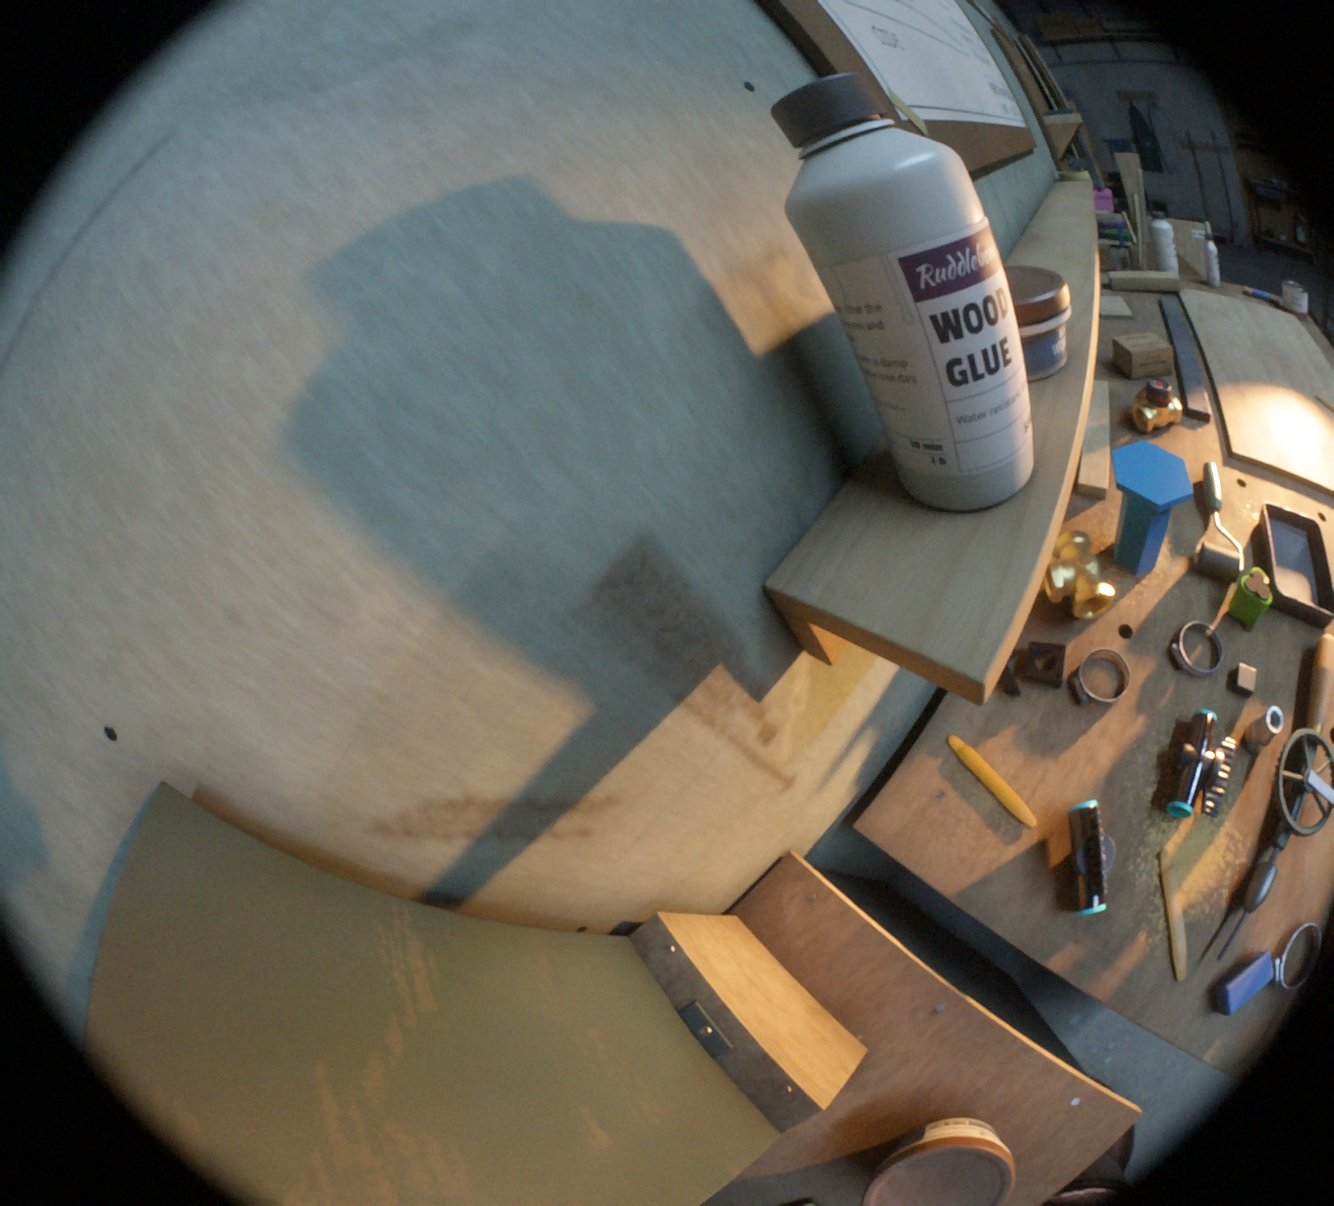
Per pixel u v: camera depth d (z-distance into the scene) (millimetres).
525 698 152
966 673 113
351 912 102
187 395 58
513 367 114
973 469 129
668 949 209
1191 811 125
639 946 219
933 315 94
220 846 72
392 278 84
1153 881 129
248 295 59
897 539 163
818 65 103
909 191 67
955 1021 148
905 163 62
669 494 158
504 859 170
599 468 141
